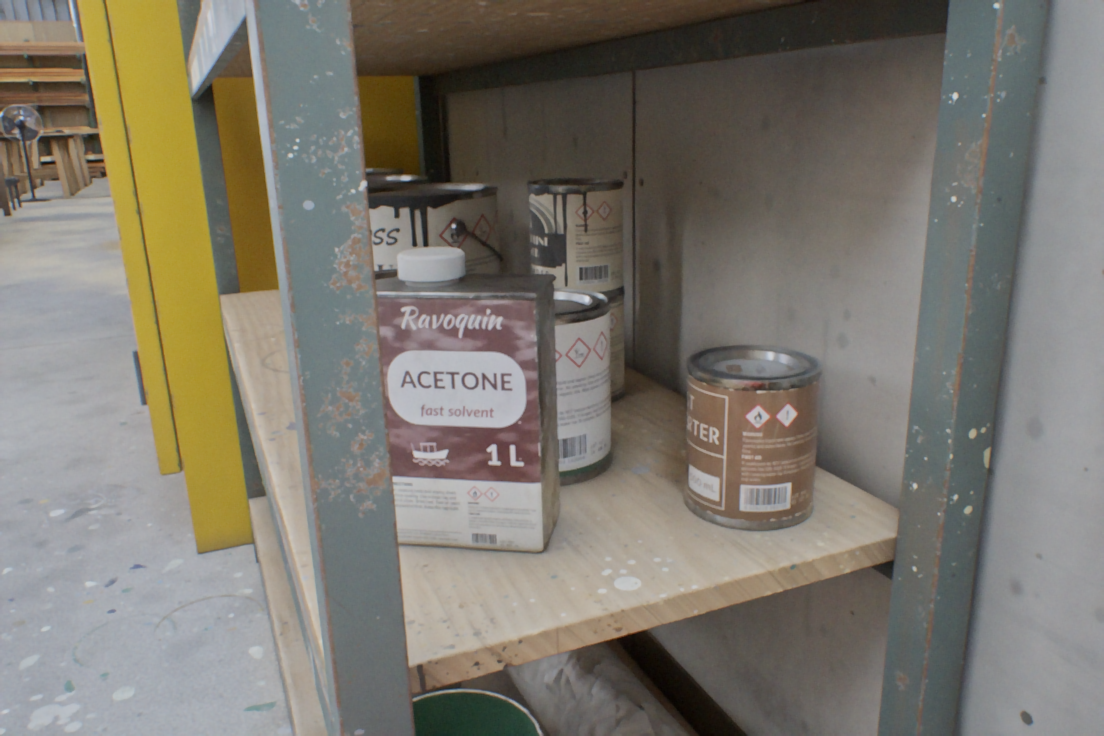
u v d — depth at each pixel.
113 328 3.453
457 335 0.514
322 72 0.320
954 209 0.481
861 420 0.641
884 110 0.579
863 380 0.633
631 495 0.631
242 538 1.633
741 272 0.755
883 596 0.645
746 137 0.722
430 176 1.512
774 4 0.613
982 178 0.463
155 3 1.356
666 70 0.823
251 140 1.462
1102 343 0.461
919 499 0.536
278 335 1.140
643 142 0.882
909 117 0.560
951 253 0.487
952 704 0.573
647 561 0.537
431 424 0.534
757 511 0.568
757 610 0.806
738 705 0.862
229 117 1.439
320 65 0.319
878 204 0.595
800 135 0.660
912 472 0.538
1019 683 0.541
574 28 0.741
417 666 0.444
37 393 2.625
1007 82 0.452
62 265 5.104
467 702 0.788
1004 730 0.557
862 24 0.555
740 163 0.735
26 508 1.826
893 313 0.596
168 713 1.175
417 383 0.528
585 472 0.657
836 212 0.635
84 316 3.690
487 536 0.550
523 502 0.538
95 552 1.628
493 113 1.278
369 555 0.378
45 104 13.418
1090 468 0.477
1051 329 0.487
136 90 1.376
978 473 0.523
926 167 0.553
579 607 0.489
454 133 1.469
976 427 0.512
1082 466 0.481
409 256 0.519
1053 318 0.485
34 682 1.249
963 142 0.470
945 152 0.481
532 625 0.473
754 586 0.523
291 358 0.358
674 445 0.723
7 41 13.410
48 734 1.140
